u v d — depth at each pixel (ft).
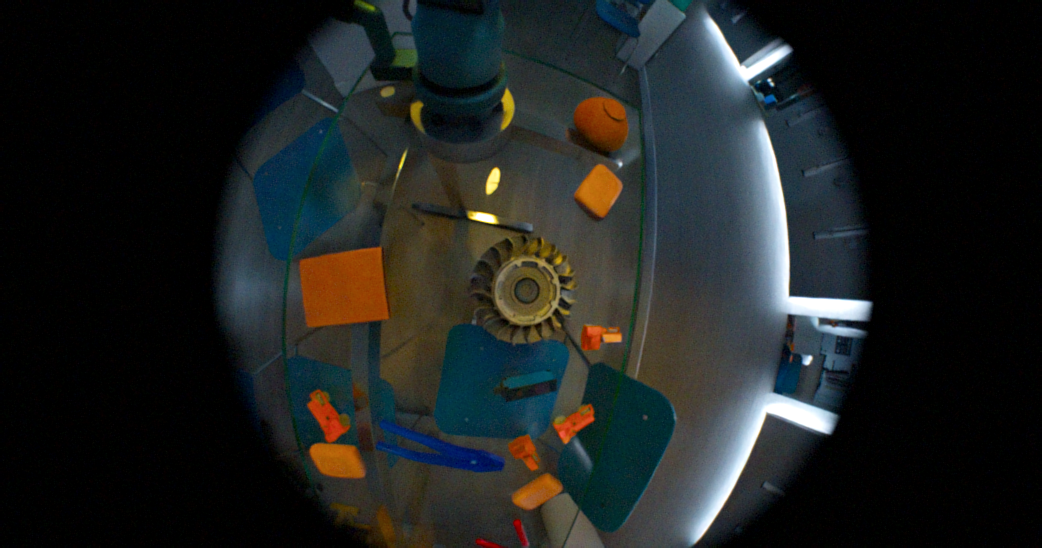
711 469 1.637
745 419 1.545
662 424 0.906
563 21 3.905
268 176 1.001
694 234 2.996
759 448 1.124
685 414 2.405
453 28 0.302
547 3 3.778
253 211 1.715
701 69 2.548
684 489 1.823
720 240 2.493
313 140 1.184
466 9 0.272
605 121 0.897
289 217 1.134
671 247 3.494
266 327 1.806
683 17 2.520
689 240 3.093
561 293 0.880
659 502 2.056
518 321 0.760
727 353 2.089
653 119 4.156
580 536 2.251
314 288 0.566
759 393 1.506
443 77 0.425
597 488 1.033
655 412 0.966
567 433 0.815
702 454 1.866
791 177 1.302
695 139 2.957
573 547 2.035
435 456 0.694
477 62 0.406
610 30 4.528
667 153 3.715
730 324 2.151
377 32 0.317
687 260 3.093
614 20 2.607
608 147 1.015
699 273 2.817
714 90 2.375
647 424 0.985
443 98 0.482
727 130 2.276
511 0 3.392
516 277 0.803
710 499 1.409
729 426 1.700
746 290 2.008
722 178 2.461
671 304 3.294
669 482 2.105
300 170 1.165
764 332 1.666
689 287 2.974
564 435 0.805
